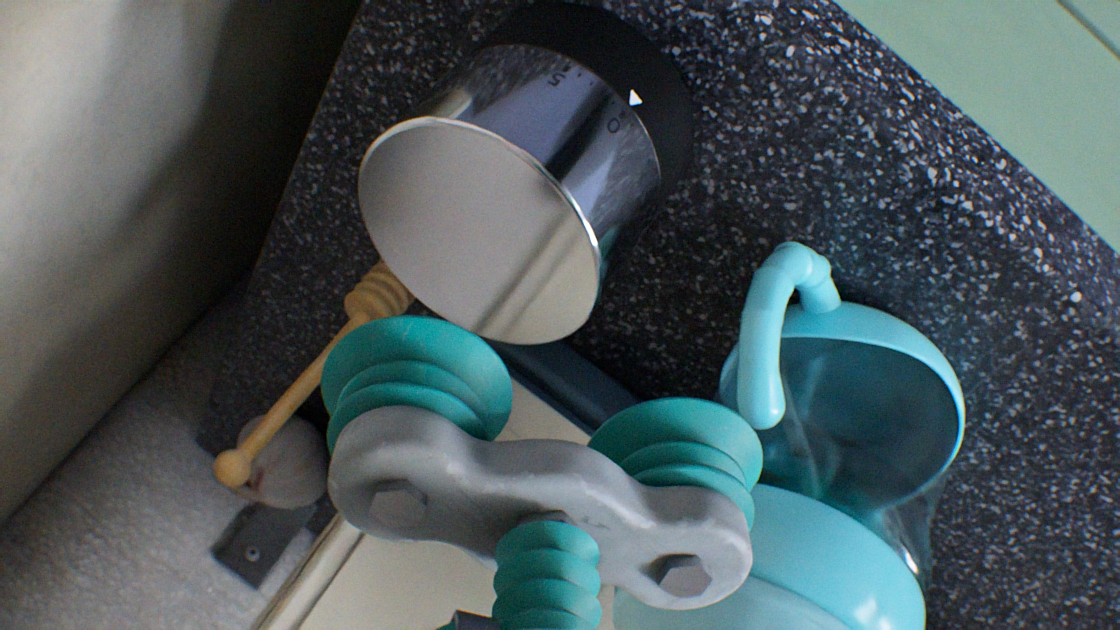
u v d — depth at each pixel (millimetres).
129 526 560
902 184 265
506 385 170
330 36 479
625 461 171
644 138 255
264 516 598
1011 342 282
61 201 329
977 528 339
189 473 592
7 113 258
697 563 159
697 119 281
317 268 409
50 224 333
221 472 313
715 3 255
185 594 556
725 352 337
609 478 155
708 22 259
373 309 364
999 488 322
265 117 476
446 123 230
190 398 616
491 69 247
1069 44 370
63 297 390
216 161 455
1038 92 332
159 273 489
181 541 570
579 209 231
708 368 346
